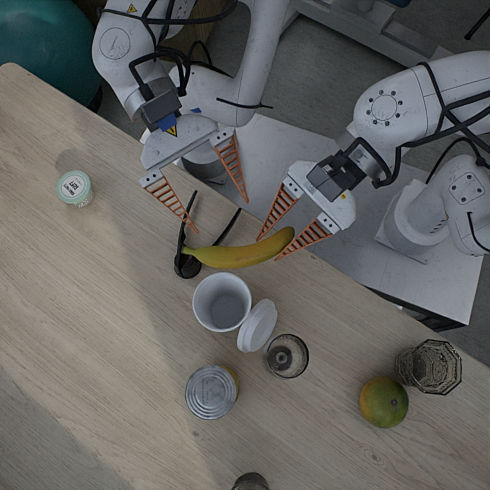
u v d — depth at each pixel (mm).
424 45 1609
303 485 595
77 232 731
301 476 599
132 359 658
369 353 657
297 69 1758
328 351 659
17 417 627
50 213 744
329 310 680
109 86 1742
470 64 354
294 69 1758
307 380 645
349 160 469
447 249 842
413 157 1611
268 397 637
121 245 722
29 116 817
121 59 431
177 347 663
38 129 806
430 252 835
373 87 402
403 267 831
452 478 592
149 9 417
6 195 758
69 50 1312
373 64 1765
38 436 618
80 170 772
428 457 603
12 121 814
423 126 382
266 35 575
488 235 530
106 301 689
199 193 754
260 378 646
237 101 631
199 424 625
